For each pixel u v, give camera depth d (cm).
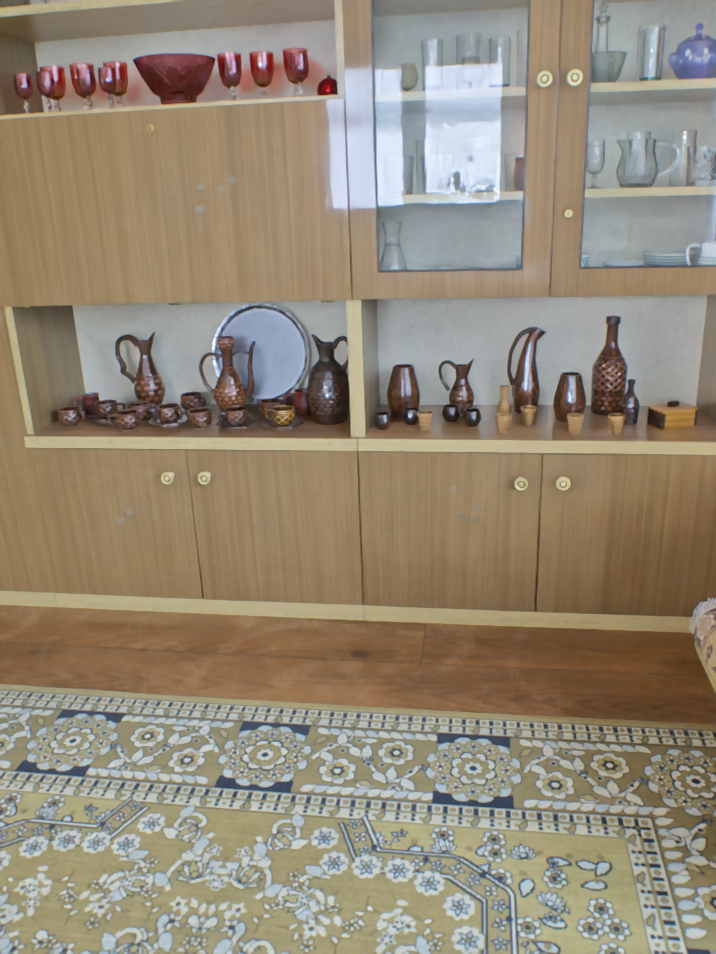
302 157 181.6
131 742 173.8
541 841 143.4
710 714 176.9
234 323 231.6
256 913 130.9
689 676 190.9
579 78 165.7
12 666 205.1
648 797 152.7
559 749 167.0
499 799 153.9
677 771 159.2
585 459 196.7
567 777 158.9
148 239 192.9
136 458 213.7
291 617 224.7
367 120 177.0
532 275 183.5
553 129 172.4
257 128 180.7
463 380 218.9
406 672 197.0
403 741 171.3
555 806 151.5
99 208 191.9
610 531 202.2
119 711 184.6
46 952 124.8
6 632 221.6
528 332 213.4
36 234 196.3
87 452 215.1
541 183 176.5
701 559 201.4
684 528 199.2
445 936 125.6
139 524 220.5
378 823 149.1
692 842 141.7
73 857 143.3
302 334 228.3
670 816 147.8
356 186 182.1
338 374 211.4
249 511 214.4
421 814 150.9
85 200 191.7
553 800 153.0
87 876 139.1
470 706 183.1
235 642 213.0
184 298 196.7
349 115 177.1
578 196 176.3
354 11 169.8
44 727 179.7
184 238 191.6
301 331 228.1
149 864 141.4
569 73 165.6
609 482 197.9
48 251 197.4
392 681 193.6
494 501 203.8
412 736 172.8
